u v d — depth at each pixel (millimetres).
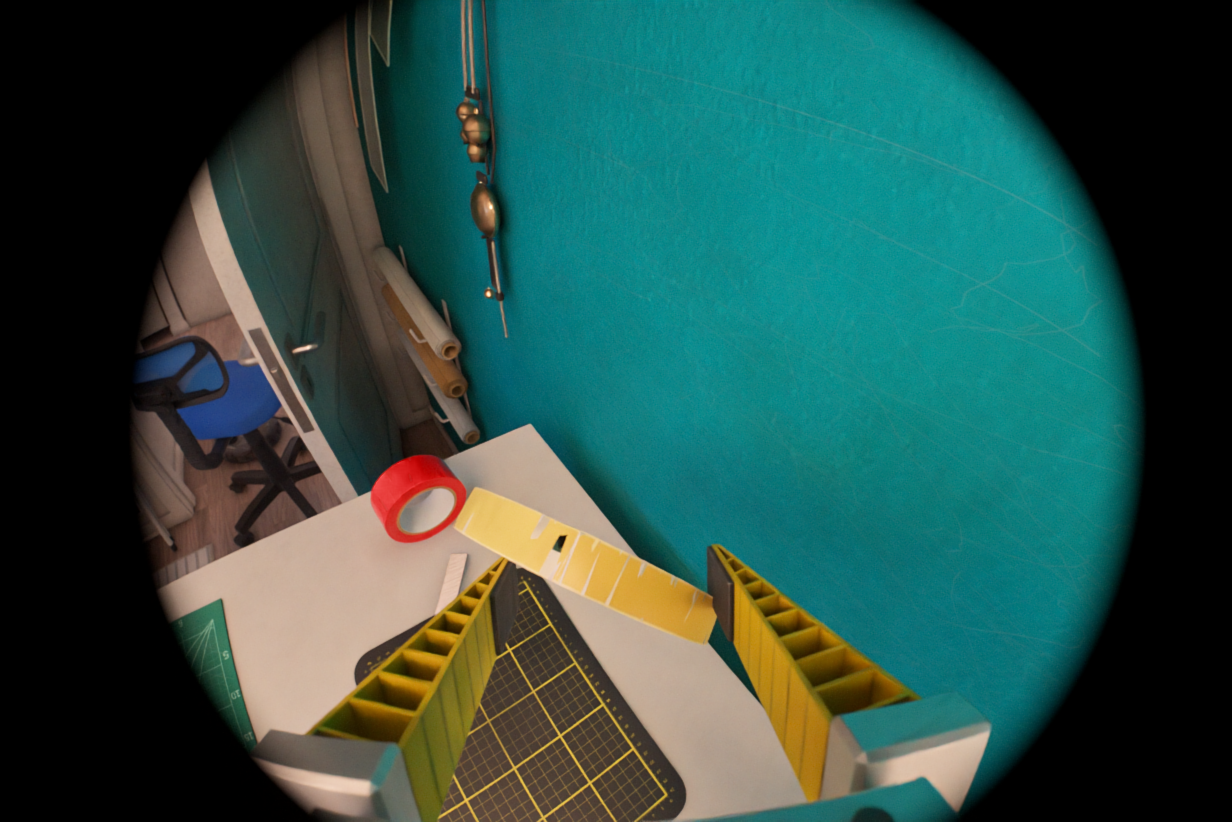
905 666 322
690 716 421
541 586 501
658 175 336
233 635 413
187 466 1702
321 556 496
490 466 620
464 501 541
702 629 161
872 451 281
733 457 398
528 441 659
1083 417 176
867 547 313
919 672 312
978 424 220
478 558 520
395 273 1179
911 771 64
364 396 1368
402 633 446
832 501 324
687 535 524
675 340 400
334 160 1209
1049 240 162
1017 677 243
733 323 336
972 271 195
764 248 287
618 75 323
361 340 1541
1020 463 208
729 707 429
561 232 486
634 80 313
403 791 66
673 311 386
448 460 620
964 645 271
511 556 142
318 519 531
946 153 182
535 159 470
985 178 174
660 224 356
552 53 373
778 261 283
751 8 220
